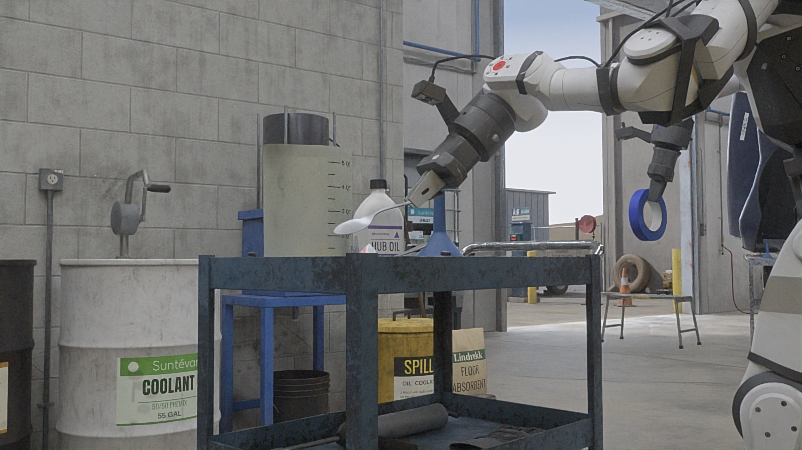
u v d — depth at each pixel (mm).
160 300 2596
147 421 2559
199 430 1462
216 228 3519
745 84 1319
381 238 1650
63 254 3104
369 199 1665
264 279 1341
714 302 12515
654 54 1031
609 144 20782
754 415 1257
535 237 22671
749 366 1310
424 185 1200
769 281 1276
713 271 12534
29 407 2602
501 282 1428
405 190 6912
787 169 1279
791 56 1233
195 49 3491
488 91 1250
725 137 12940
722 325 10134
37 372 3026
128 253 3010
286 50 3787
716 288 12570
